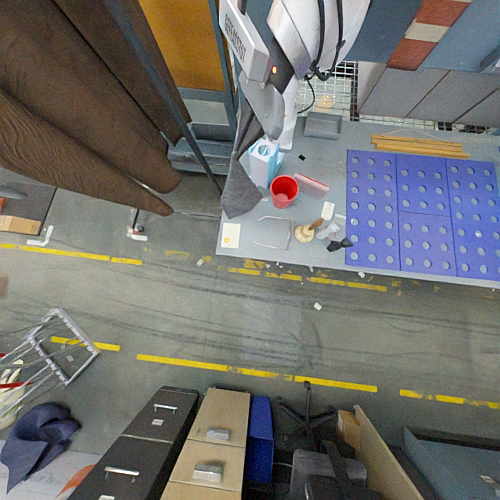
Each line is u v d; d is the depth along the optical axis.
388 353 1.243
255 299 1.313
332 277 1.343
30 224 1.354
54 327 1.279
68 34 0.286
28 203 1.448
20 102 0.225
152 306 1.305
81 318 1.290
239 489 0.651
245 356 1.241
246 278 1.343
